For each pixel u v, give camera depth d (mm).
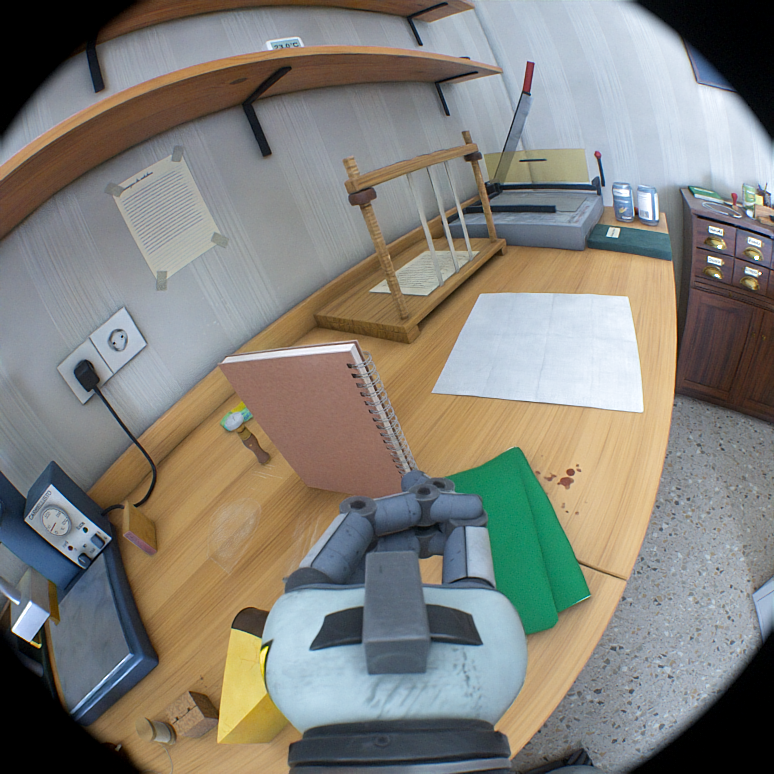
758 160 448
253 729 140
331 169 671
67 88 184
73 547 300
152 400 522
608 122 938
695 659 411
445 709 53
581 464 293
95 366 419
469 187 1062
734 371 865
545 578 209
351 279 761
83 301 385
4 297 257
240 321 624
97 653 194
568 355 413
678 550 739
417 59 501
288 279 679
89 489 437
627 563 201
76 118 160
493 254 689
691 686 342
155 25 230
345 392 246
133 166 373
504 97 1125
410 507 155
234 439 505
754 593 409
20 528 231
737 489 735
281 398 279
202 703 174
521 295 563
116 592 278
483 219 798
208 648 240
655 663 495
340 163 682
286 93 520
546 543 236
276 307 676
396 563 82
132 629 235
